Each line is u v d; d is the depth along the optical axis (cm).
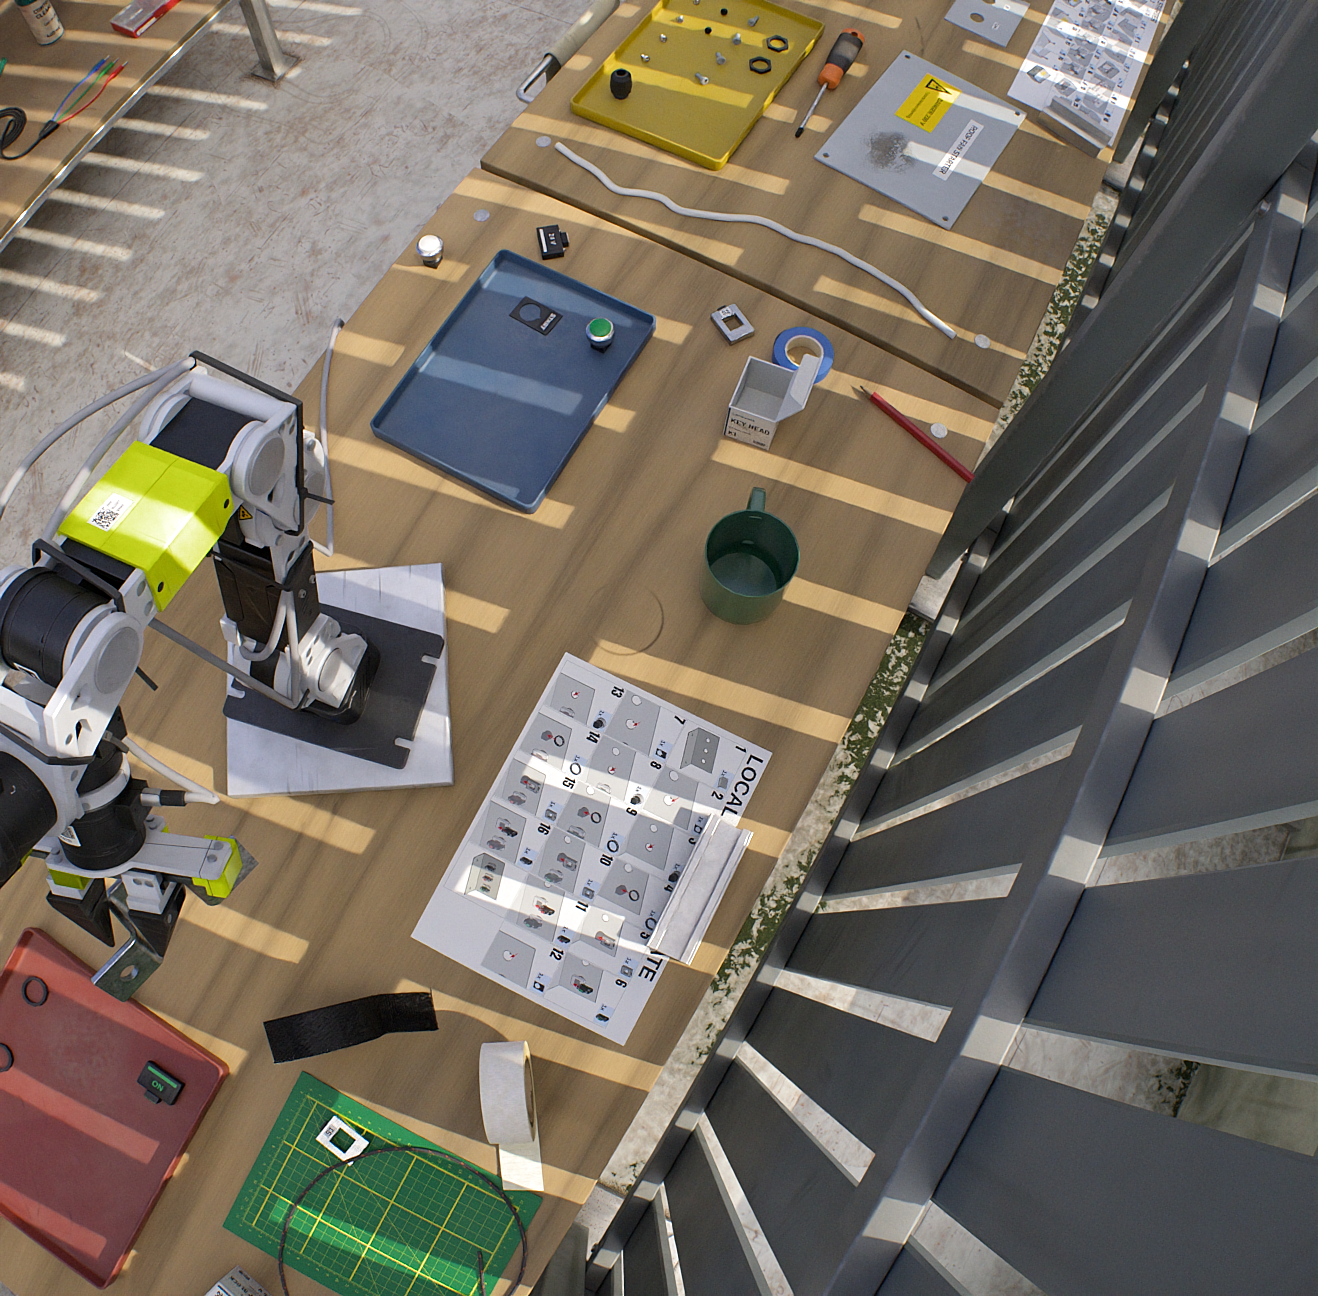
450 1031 87.5
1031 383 199.6
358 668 87.9
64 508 50.4
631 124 115.4
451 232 110.4
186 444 56.2
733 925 91.3
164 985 87.0
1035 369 200.6
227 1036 86.1
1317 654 45.2
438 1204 82.7
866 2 124.5
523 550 100.2
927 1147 54.7
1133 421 108.8
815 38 119.3
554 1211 83.3
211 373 192.8
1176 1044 39.9
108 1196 80.5
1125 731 62.1
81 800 53.1
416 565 97.5
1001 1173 48.2
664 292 109.1
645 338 105.1
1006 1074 55.1
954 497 103.8
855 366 107.6
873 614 100.0
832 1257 54.4
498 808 93.3
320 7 223.1
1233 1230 28.9
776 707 97.0
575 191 112.6
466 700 95.9
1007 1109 52.2
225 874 58.6
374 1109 85.1
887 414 105.8
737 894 92.1
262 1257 80.4
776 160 115.2
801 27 121.7
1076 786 62.0
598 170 112.6
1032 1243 40.9
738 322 108.1
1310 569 50.1
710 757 95.4
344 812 92.5
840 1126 159.6
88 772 52.8
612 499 102.1
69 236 201.7
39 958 86.5
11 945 86.9
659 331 107.7
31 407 189.6
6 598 47.0
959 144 116.9
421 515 100.8
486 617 98.2
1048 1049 164.1
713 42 120.1
